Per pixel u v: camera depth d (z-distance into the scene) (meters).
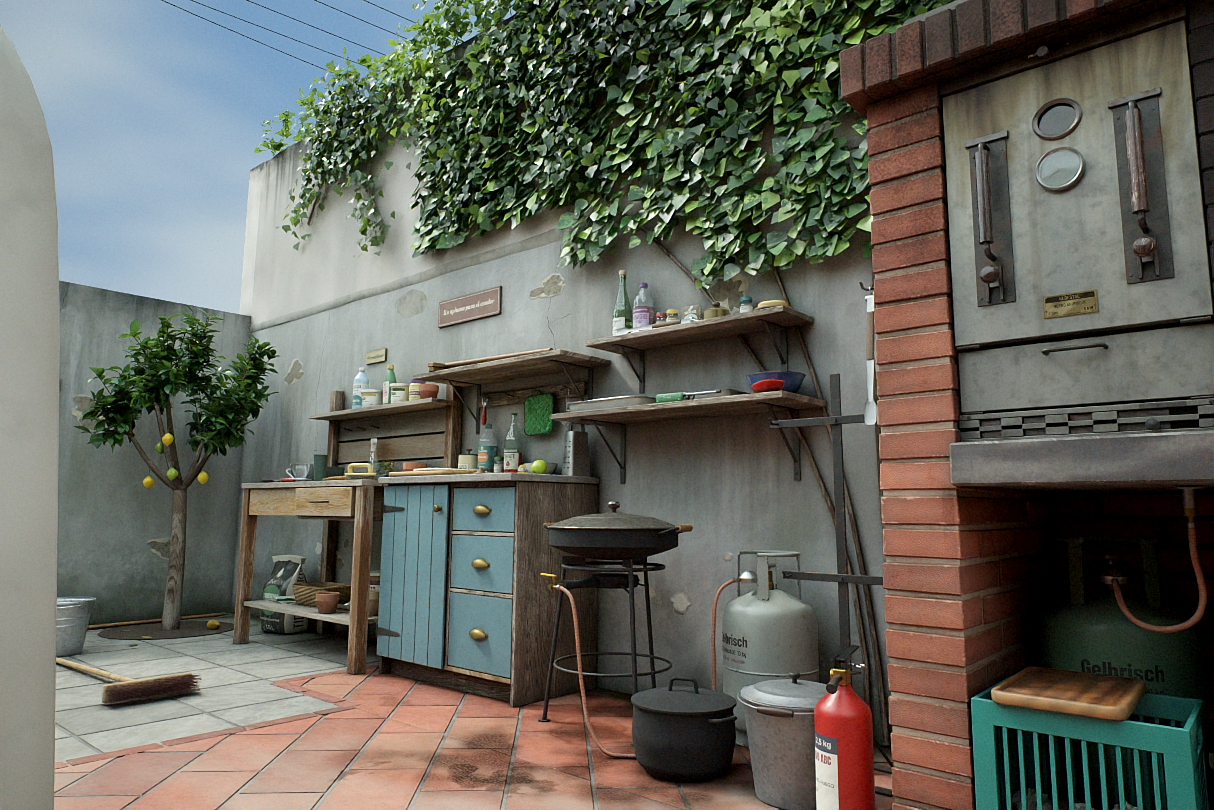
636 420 3.180
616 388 3.377
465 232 4.064
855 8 2.796
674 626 3.049
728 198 2.994
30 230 0.165
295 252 5.446
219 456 5.544
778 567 2.786
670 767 2.116
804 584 2.714
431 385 4.035
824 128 2.850
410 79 4.605
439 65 4.429
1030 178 1.590
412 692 3.151
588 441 3.451
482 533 3.140
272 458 5.348
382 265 4.695
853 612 2.591
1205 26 1.423
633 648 2.541
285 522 5.136
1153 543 1.718
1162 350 1.427
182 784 2.088
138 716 2.759
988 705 1.511
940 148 1.703
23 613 0.144
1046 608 2.050
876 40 1.762
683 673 2.998
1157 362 1.430
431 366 3.735
